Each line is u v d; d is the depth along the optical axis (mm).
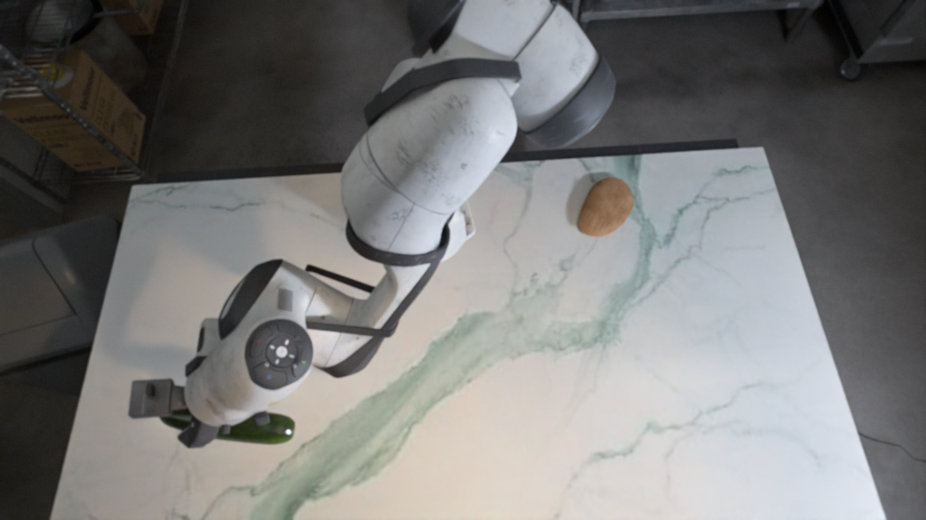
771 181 1122
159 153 2310
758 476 892
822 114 2295
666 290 1030
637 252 1064
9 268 1182
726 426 925
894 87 2343
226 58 2524
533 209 1111
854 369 1851
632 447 916
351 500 895
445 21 431
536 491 892
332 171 1167
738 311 1009
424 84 413
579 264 1057
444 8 424
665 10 2242
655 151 1165
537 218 1102
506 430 933
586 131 495
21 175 1981
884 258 2016
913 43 2108
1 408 1880
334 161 2267
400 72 773
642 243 1072
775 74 2391
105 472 924
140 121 2097
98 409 968
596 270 1051
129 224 1124
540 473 903
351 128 2335
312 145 2304
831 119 2283
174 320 1034
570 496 887
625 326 1003
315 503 894
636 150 1167
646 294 1028
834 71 2388
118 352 1011
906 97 2319
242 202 1138
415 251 509
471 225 1091
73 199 2227
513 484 897
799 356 971
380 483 904
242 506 896
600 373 969
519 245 1078
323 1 2660
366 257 506
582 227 1081
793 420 926
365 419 948
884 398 1809
